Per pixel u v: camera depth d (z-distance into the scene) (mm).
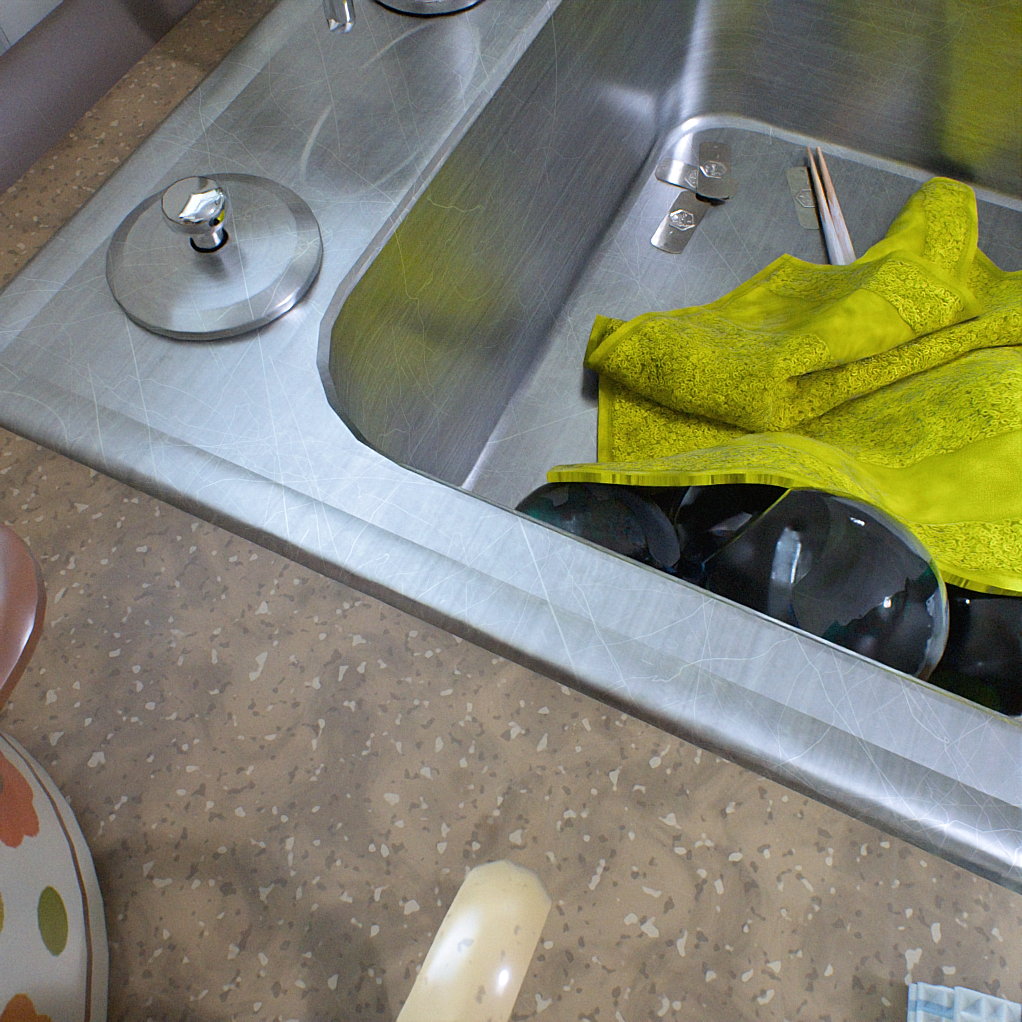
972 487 357
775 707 219
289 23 344
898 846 207
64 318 279
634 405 462
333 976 196
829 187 534
